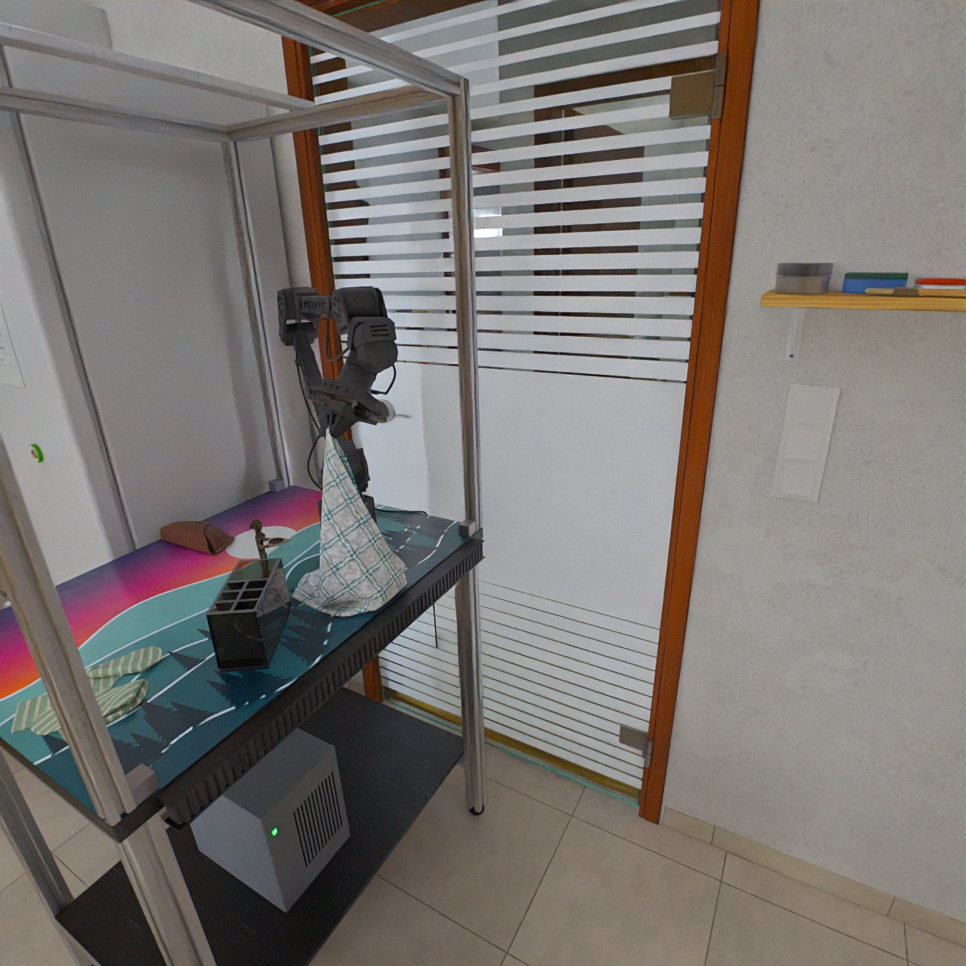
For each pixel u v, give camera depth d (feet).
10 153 3.170
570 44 3.418
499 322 4.293
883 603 3.581
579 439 4.295
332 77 4.279
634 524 4.308
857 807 4.134
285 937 3.632
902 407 3.182
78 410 3.728
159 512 4.346
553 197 3.785
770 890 4.530
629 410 4.027
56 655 1.782
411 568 3.727
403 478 5.317
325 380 3.145
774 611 3.954
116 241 3.755
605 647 4.829
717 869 4.713
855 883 4.329
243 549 4.042
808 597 3.805
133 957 3.524
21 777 5.756
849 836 4.245
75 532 4.205
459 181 3.365
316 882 3.967
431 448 5.030
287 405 5.274
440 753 5.008
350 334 3.015
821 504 3.570
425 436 5.018
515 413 4.492
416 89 3.276
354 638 3.068
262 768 3.789
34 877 3.612
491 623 5.390
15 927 4.388
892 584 3.517
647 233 3.576
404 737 5.190
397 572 3.343
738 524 3.875
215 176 4.283
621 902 4.498
